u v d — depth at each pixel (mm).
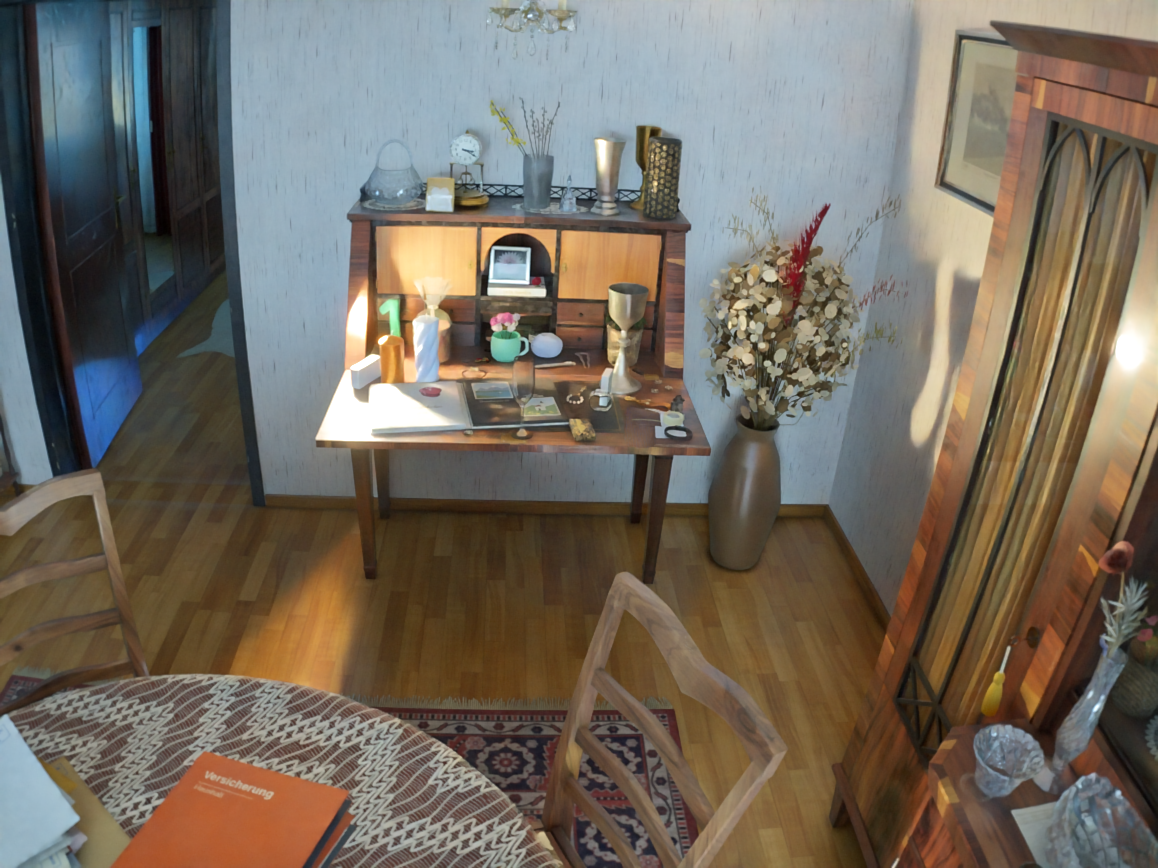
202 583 2871
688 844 2065
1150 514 1060
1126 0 1529
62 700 1288
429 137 2748
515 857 1138
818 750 2380
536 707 2492
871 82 2741
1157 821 953
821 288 2614
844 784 2018
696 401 3268
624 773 1346
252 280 2925
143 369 4450
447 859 1130
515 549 3209
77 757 1191
